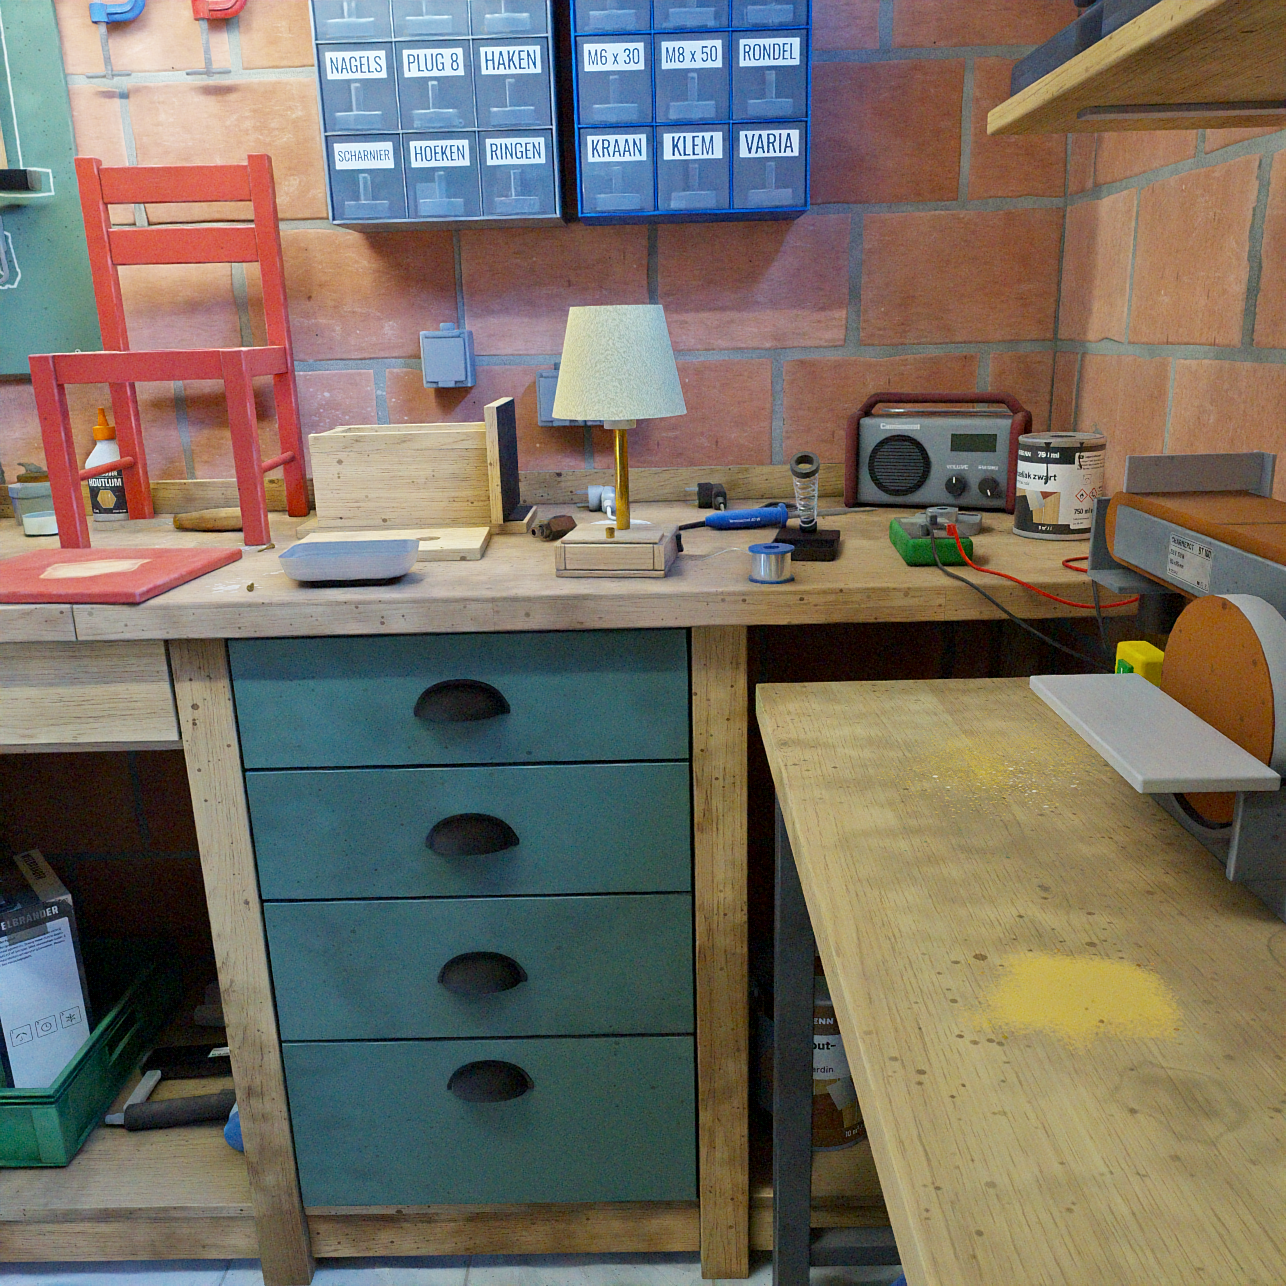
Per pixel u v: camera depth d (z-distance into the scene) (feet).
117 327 5.159
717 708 3.937
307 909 4.166
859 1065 1.892
